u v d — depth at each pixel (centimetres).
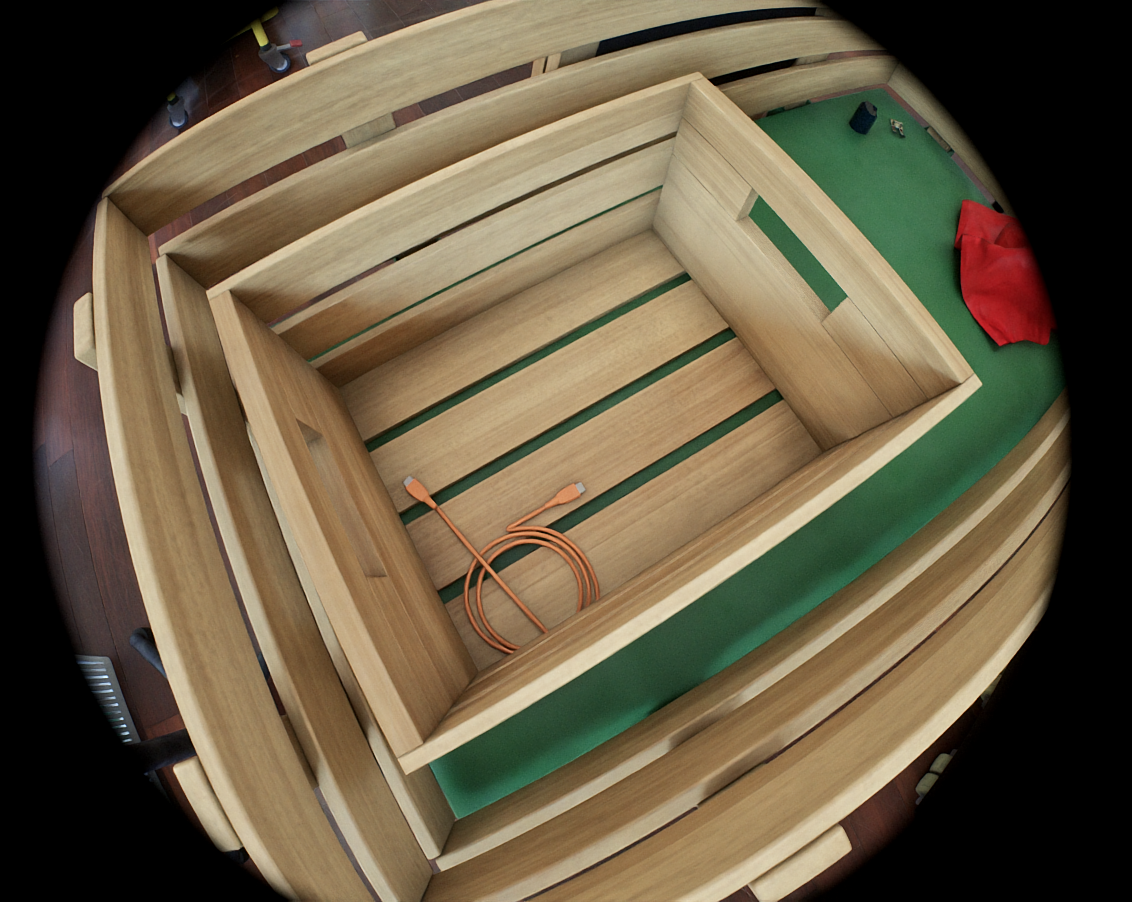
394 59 26.0
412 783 27.1
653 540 35.4
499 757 32.0
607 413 38.2
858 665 22.0
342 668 28.0
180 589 17.4
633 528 35.6
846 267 26.0
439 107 82.6
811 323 31.2
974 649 16.7
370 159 31.7
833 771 15.7
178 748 35.5
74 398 67.1
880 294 24.8
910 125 49.7
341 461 29.1
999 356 40.6
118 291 21.4
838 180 46.3
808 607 34.7
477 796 31.2
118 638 56.7
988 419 38.8
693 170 33.5
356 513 27.1
